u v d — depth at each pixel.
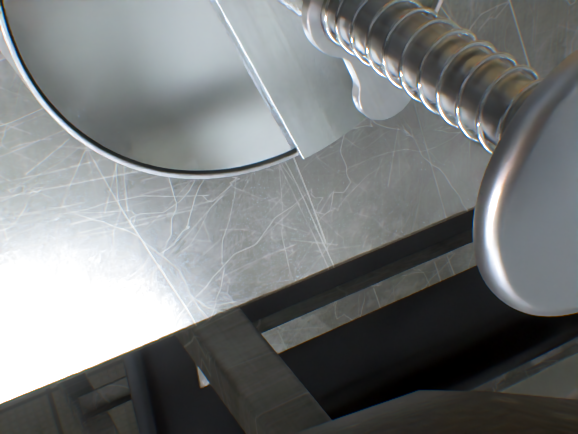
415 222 0.358
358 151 0.329
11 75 0.259
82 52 0.210
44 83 0.209
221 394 0.442
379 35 0.173
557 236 0.137
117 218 0.296
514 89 0.150
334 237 0.342
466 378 0.891
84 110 0.217
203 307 0.329
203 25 0.221
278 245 0.331
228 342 0.441
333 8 0.184
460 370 0.898
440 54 0.162
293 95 0.238
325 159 0.324
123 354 0.322
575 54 0.125
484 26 0.329
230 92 0.232
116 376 1.489
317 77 0.239
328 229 0.339
